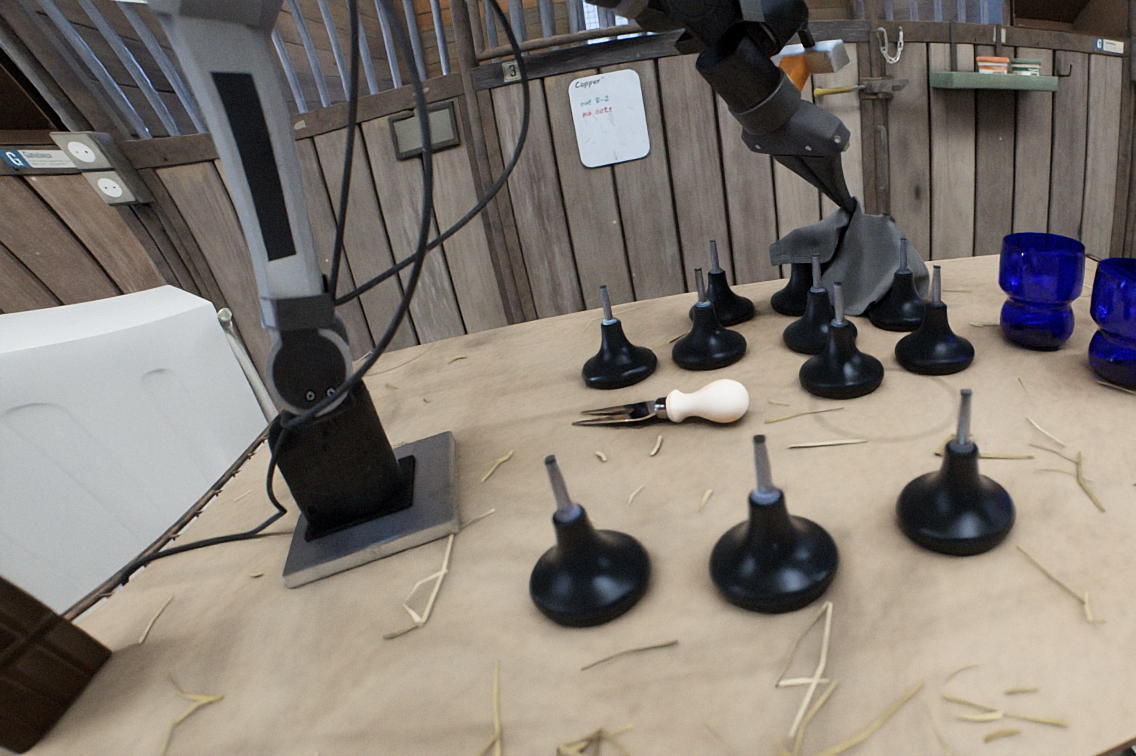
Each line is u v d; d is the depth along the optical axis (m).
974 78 1.796
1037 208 2.270
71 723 0.270
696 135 1.817
